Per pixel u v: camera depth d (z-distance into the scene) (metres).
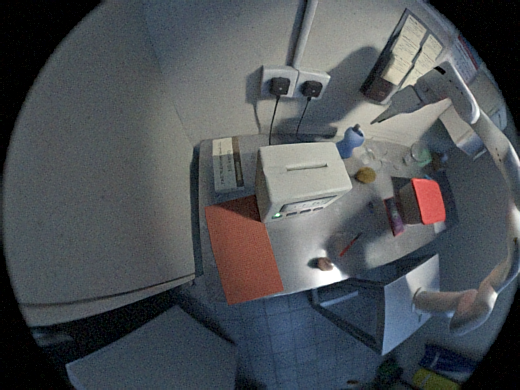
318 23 0.181
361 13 0.121
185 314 1.023
